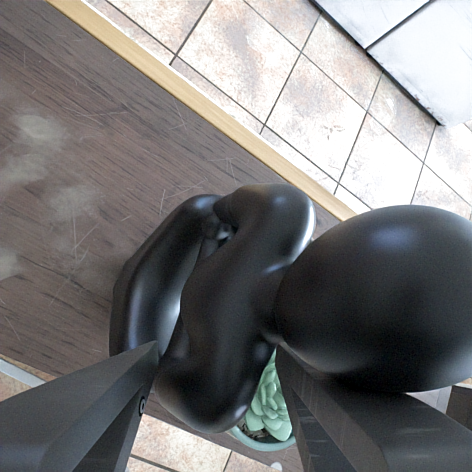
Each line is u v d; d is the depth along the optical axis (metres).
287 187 0.132
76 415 0.078
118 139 0.310
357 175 1.891
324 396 0.093
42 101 0.289
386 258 0.076
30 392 0.088
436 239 0.075
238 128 0.362
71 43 0.303
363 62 2.007
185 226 0.208
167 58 1.516
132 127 0.317
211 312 0.121
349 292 0.079
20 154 0.278
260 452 0.332
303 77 1.814
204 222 0.198
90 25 0.312
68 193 0.289
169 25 1.537
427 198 2.101
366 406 0.084
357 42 1.991
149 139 0.322
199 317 0.125
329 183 1.806
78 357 0.279
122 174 0.308
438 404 0.434
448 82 1.932
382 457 0.067
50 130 0.289
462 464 0.066
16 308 0.265
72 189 0.291
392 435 0.071
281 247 0.122
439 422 0.076
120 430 0.110
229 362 0.113
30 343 0.267
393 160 2.018
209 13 1.627
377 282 0.076
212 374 0.113
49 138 0.288
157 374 0.156
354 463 0.078
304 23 1.857
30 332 0.267
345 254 0.082
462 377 0.078
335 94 1.892
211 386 0.112
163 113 0.330
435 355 0.073
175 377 0.127
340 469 0.102
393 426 0.075
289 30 1.810
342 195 1.832
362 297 0.077
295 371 0.117
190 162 0.336
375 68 2.042
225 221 0.186
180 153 0.333
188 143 0.337
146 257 0.223
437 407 0.433
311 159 1.776
